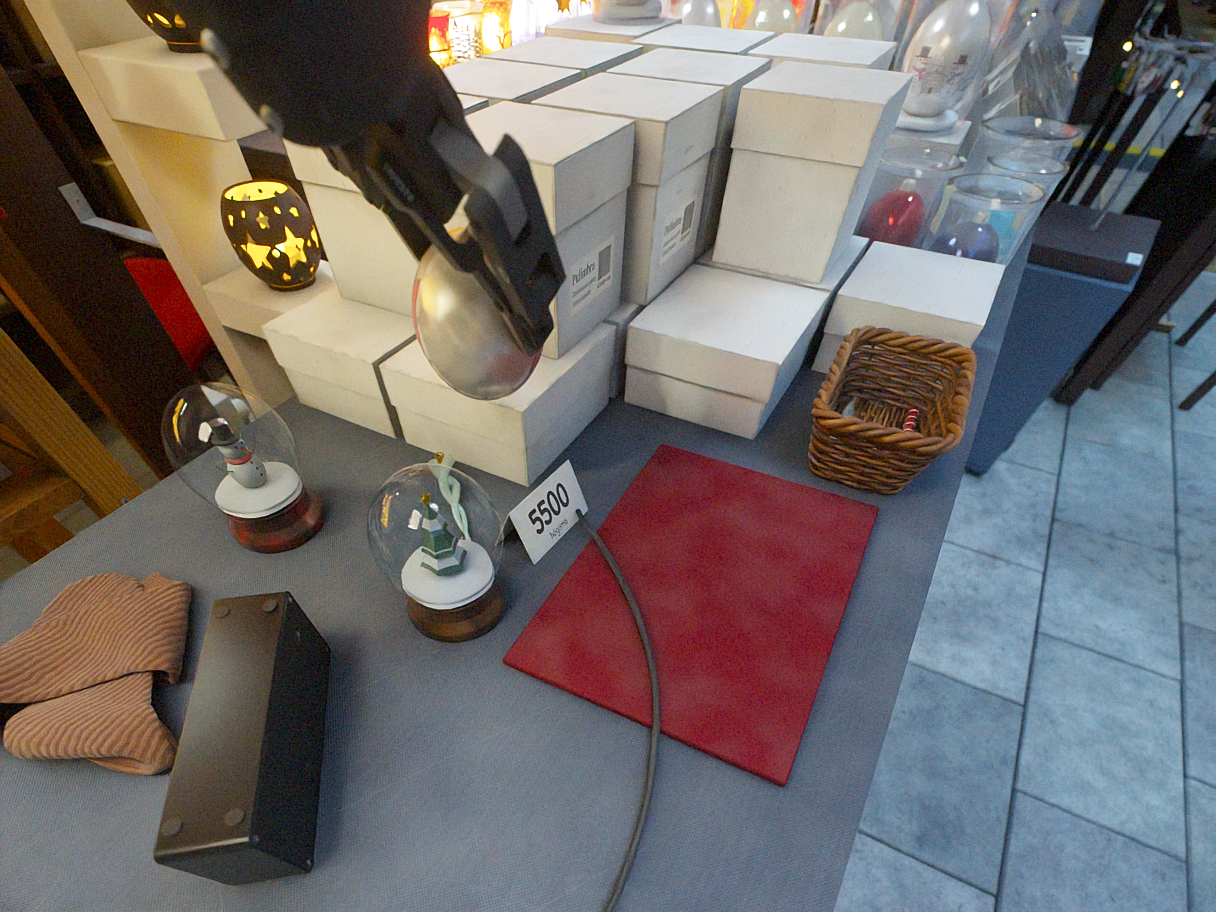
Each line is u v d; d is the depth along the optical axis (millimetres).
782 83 384
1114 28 1456
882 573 354
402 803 270
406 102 152
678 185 386
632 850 252
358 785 276
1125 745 1287
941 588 1561
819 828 262
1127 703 1350
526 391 360
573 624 324
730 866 253
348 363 394
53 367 1885
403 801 271
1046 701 1354
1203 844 1160
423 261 247
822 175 395
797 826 263
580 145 306
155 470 870
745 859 254
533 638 319
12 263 550
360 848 258
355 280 416
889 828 1182
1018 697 1361
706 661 309
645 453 425
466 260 203
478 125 329
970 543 1661
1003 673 1400
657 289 431
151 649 296
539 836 261
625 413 455
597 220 349
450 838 261
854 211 440
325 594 346
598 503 393
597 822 264
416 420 407
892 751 1282
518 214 172
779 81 388
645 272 407
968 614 1508
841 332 456
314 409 461
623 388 476
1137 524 1703
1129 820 1188
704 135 384
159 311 1016
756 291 439
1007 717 1331
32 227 527
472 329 249
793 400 464
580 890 247
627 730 292
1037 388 1573
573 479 370
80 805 271
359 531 378
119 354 630
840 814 266
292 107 145
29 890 249
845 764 280
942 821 1190
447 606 300
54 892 248
